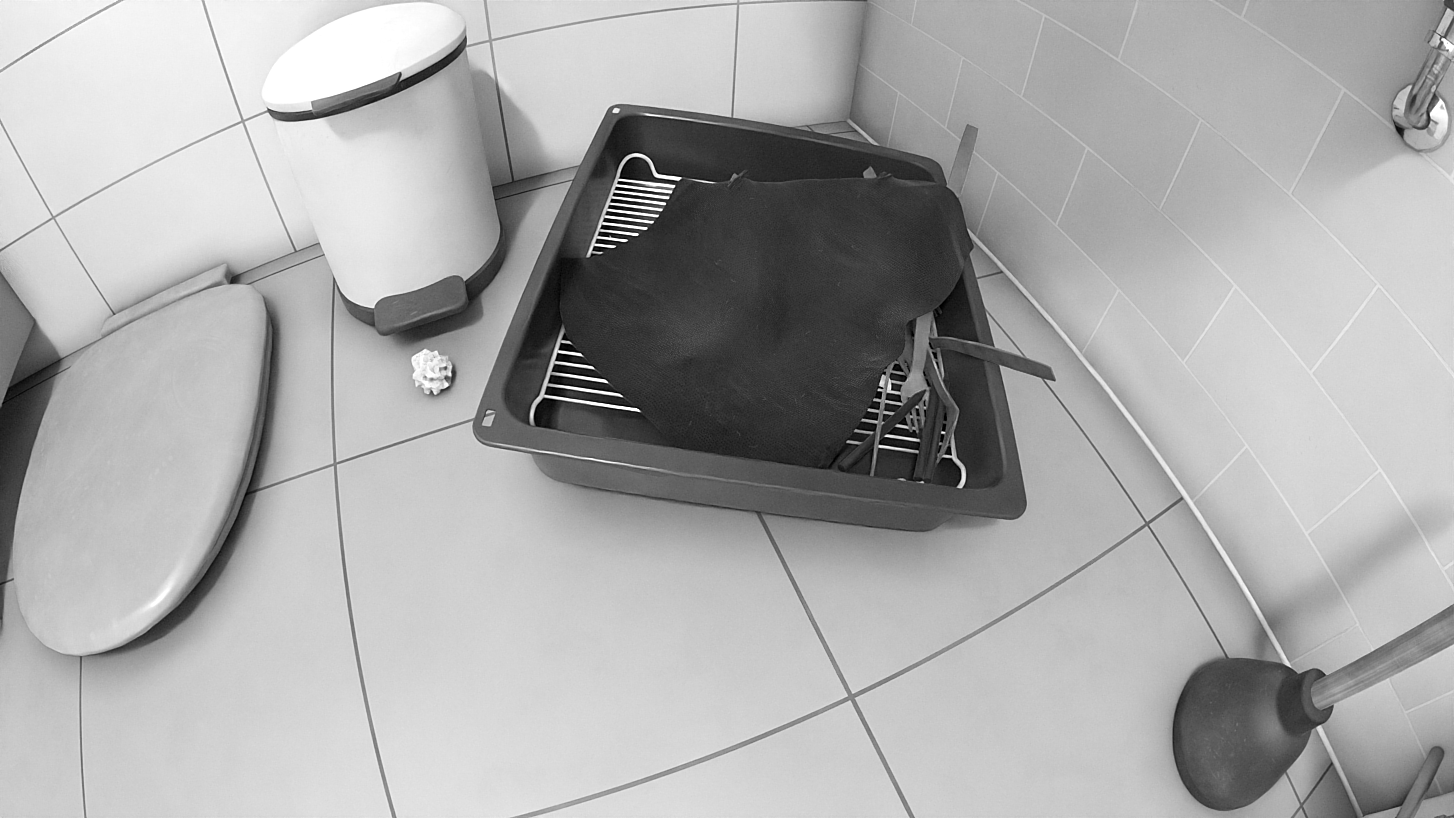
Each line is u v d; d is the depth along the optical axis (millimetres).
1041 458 545
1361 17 211
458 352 603
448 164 529
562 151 773
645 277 588
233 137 553
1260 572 434
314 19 504
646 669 433
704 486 457
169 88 467
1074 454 548
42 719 331
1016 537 497
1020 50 545
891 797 377
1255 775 305
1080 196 551
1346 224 287
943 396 526
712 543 493
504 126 712
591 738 401
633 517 505
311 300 650
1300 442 375
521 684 421
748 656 440
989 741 397
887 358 538
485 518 499
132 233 556
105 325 587
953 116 686
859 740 403
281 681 402
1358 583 325
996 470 443
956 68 646
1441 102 179
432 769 378
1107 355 584
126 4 371
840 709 417
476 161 570
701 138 676
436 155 511
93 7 349
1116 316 557
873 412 565
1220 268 419
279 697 394
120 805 308
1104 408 582
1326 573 359
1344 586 340
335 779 363
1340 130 265
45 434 473
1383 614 299
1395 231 248
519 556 481
